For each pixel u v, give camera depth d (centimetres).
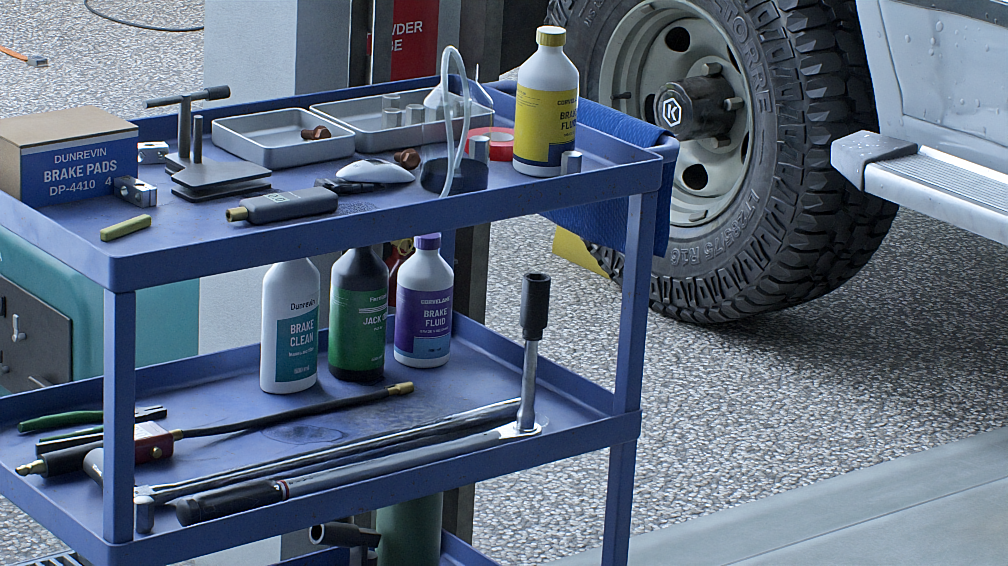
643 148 306.5
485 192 279.7
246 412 307.2
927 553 401.5
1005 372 478.8
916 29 426.3
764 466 430.3
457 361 327.1
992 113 421.4
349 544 323.2
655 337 485.7
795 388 464.9
